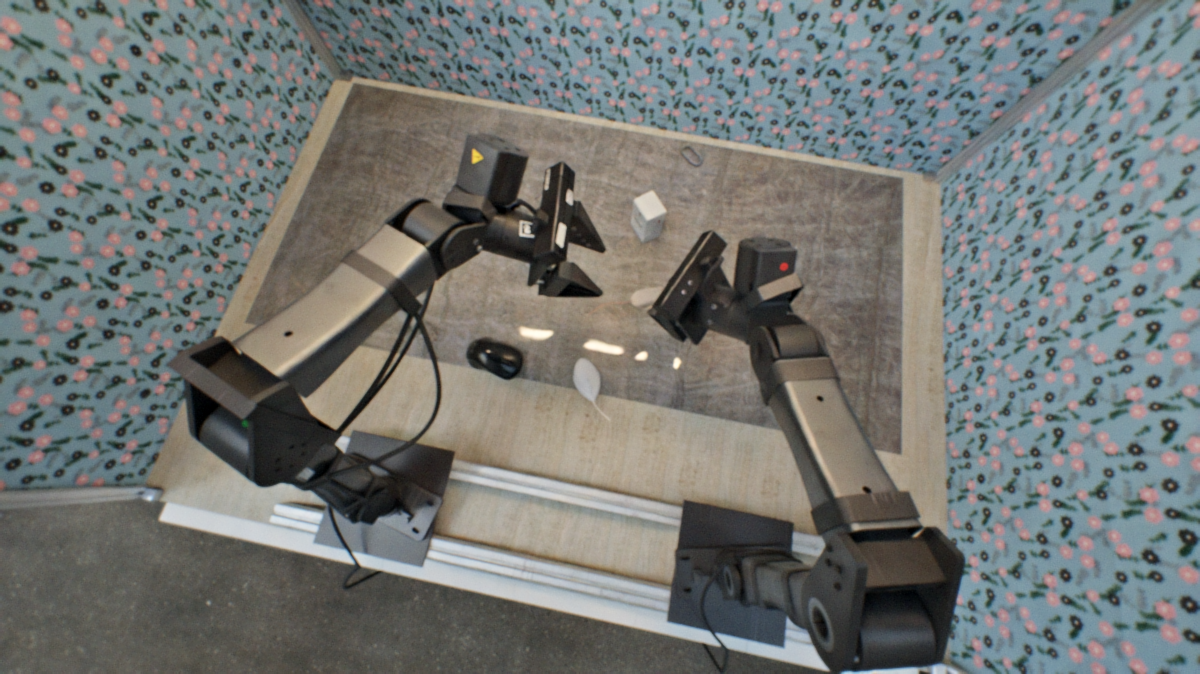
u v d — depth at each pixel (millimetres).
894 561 312
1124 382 534
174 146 699
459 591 1368
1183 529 456
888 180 946
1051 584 571
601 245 622
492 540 738
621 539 741
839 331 849
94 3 572
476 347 797
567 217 491
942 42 689
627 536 742
